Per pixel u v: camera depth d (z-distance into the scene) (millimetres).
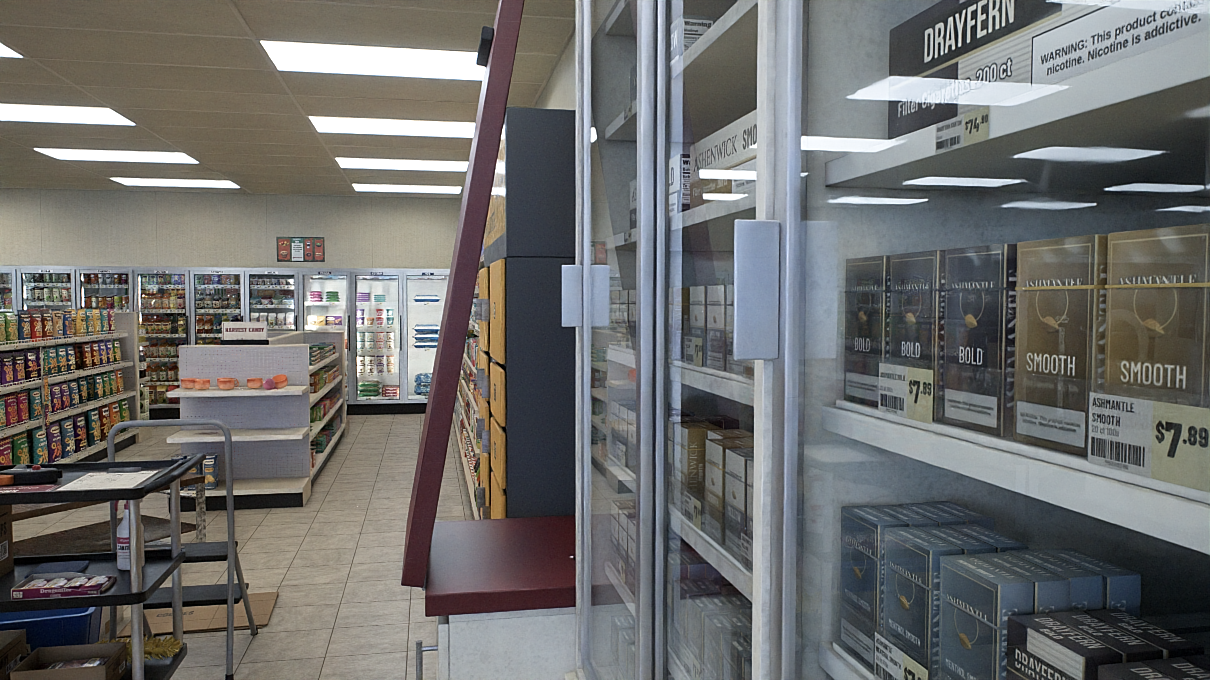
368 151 7611
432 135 6852
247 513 5888
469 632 1516
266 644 3648
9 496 2609
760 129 658
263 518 5754
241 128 6600
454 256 1710
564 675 1552
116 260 10333
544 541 1809
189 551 3365
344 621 3910
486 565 1644
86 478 2922
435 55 4614
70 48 4506
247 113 6069
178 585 3142
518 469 2211
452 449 8429
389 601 4171
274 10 3911
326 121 6321
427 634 3760
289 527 5527
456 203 11064
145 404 9033
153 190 10341
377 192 10502
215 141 7136
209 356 6227
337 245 10808
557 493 2233
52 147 7434
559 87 4704
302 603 4142
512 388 2199
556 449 2227
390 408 11018
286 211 10675
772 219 653
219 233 10539
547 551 1737
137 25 4127
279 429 6268
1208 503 341
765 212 652
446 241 11061
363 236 10863
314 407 7425
